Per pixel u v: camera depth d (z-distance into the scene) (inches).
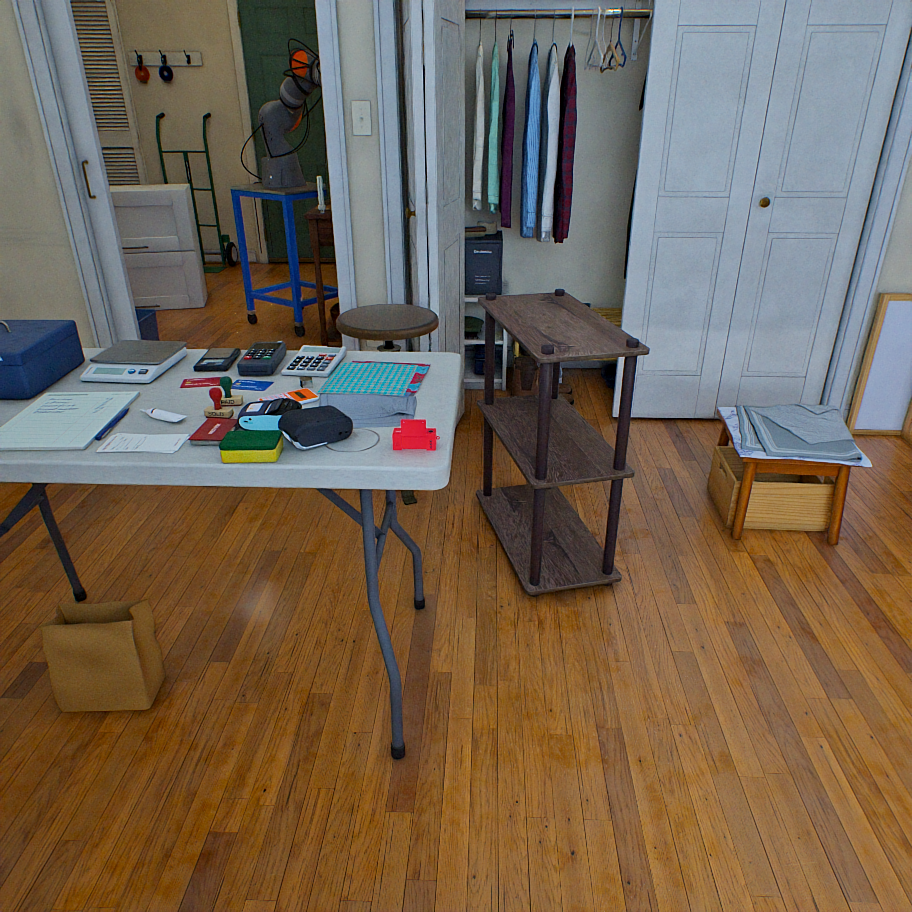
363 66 100.63
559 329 75.46
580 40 123.28
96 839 54.76
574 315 80.26
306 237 238.33
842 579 84.16
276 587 82.81
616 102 127.38
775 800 57.78
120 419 53.70
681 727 64.45
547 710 66.24
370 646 73.94
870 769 60.43
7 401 57.07
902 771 60.26
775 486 90.99
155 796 58.12
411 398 56.87
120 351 63.91
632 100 127.14
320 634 75.58
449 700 67.34
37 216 111.72
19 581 83.84
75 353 63.67
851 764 60.89
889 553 88.93
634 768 60.53
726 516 94.16
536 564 79.14
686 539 91.74
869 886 51.50
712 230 110.45
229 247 233.66
